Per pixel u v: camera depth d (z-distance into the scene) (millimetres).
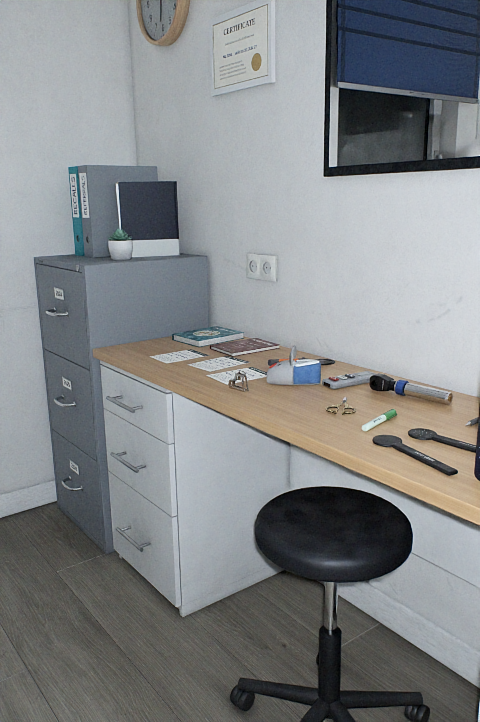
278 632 1837
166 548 1877
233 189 2118
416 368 1628
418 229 1554
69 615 1930
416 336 1612
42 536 2388
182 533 1848
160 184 2244
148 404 1819
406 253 1595
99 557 2239
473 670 1622
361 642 1790
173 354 1929
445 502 1001
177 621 1893
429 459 1111
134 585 2073
